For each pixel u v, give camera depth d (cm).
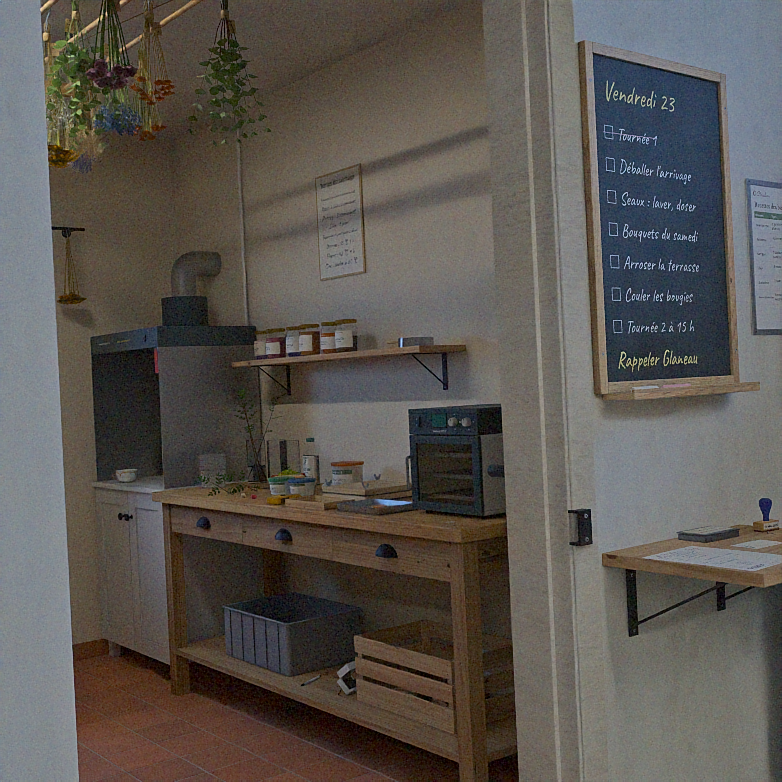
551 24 179.3
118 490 492.3
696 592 201.6
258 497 402.8
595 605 182.6
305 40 401.3
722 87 207.9
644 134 193.6
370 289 418.7
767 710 215.4
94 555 516.7
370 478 423.9
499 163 189.3
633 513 190.6
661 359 195.1
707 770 202.4
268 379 482.2
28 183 116.9
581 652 180.1
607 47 186.5
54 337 118.9
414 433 330.3
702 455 203.9
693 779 199.6
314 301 450.1
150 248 539.1
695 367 201.4
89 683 467.6
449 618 389.0
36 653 115.7
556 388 180.7
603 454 185.9
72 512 510.4
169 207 546.3
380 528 320.5
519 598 189.9
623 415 189.6
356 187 421.7
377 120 410.6
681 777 197.4
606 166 186.7
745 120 215.7
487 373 367.6
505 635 365.9
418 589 402.7
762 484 216.3
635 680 189.8
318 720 400.7
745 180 214.6
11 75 115.7
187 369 464.2
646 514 192.9
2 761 112.0
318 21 381.1
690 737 199.4
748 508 213.0
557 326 179.9
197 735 390.0
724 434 208.5
